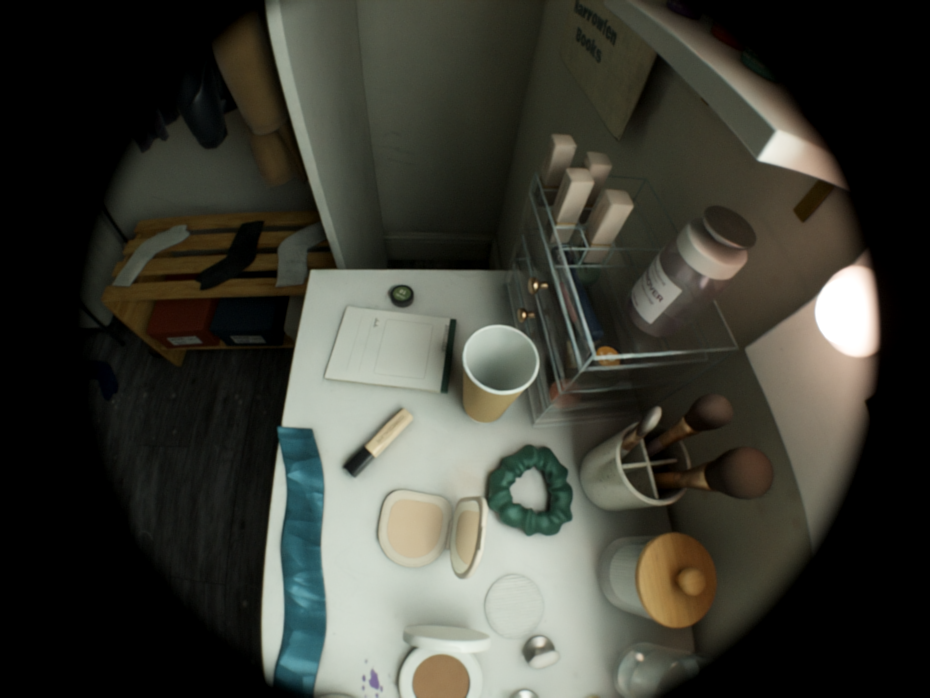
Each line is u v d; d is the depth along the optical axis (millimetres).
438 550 334
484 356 368
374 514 351
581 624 317
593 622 319
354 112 784
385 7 731
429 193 1234
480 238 1426
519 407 426
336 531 338
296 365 422
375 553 333
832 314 137
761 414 276
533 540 354
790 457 206
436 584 325
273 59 433
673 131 372
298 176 634
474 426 408
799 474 197
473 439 401
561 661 299
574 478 390
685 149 356
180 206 1143
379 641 294
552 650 299
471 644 248
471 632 284
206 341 1037
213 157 1007
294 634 285
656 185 413
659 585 264
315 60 481
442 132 1040
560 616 320
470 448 395
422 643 246
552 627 314
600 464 339
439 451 390
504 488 357
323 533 336
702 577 249
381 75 876
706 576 269
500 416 398
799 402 201
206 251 1328
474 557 280
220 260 896
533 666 274
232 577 865
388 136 1034
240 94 447
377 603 310
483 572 334
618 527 368
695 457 357
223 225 964
